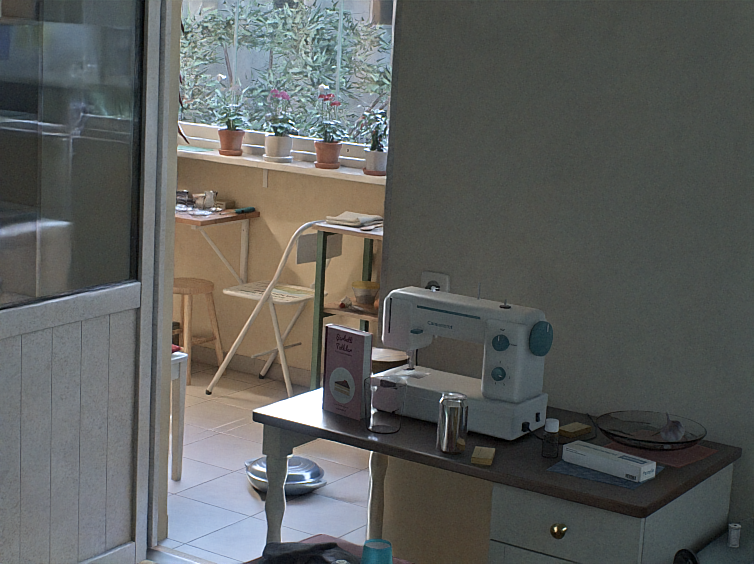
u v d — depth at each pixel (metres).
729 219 3.469
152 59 4.313
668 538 3.228
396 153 3.940
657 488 3.182
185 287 6.624
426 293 3.594
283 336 6.708
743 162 3.433
